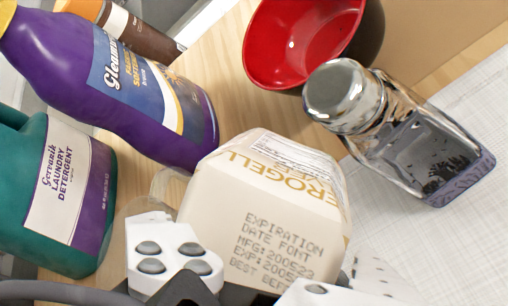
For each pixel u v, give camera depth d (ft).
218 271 0.362
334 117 0.883
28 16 1.505
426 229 0.990
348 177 1.185
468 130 1.010
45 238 1.785
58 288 0.300
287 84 1.395
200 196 0.494
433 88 1.114
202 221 0.491
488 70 1.031
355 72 0.885
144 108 1.537
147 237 0.427
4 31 1.468
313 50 1.426
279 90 1.253
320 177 0.521
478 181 0.953
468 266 0.903
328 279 0.455
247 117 1.580
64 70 1.443
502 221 0.891
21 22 1.489
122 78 1.528
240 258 0.476
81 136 2.089
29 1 4.016
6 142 1.851
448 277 0.921
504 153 0.938
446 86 1.089
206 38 1.998
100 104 1.478
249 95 1.621
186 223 0.460
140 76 1.601
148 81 1.607
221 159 0.502
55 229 1.798
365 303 0.339
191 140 1.568
